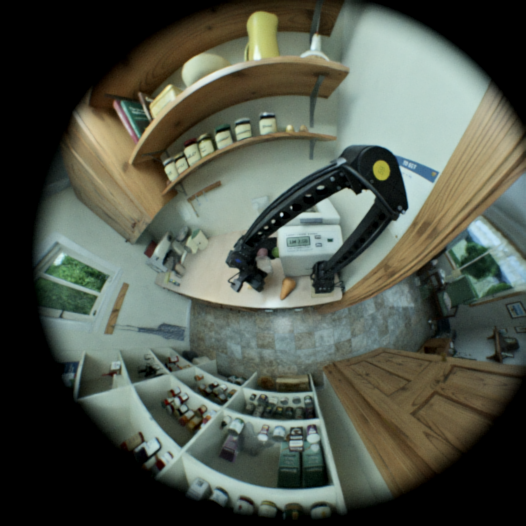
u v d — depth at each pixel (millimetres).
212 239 793
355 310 1202
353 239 234
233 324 1115
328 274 296
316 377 665
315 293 511
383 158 53
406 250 143
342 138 237
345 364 641
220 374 535
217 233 801
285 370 758
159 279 503
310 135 218
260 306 498
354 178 95
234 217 705
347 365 607
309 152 376
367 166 72
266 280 581
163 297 572
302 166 457
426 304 831
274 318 1214
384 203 75
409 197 107
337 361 776
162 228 484
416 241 110
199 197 463
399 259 169
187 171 200
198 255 695
